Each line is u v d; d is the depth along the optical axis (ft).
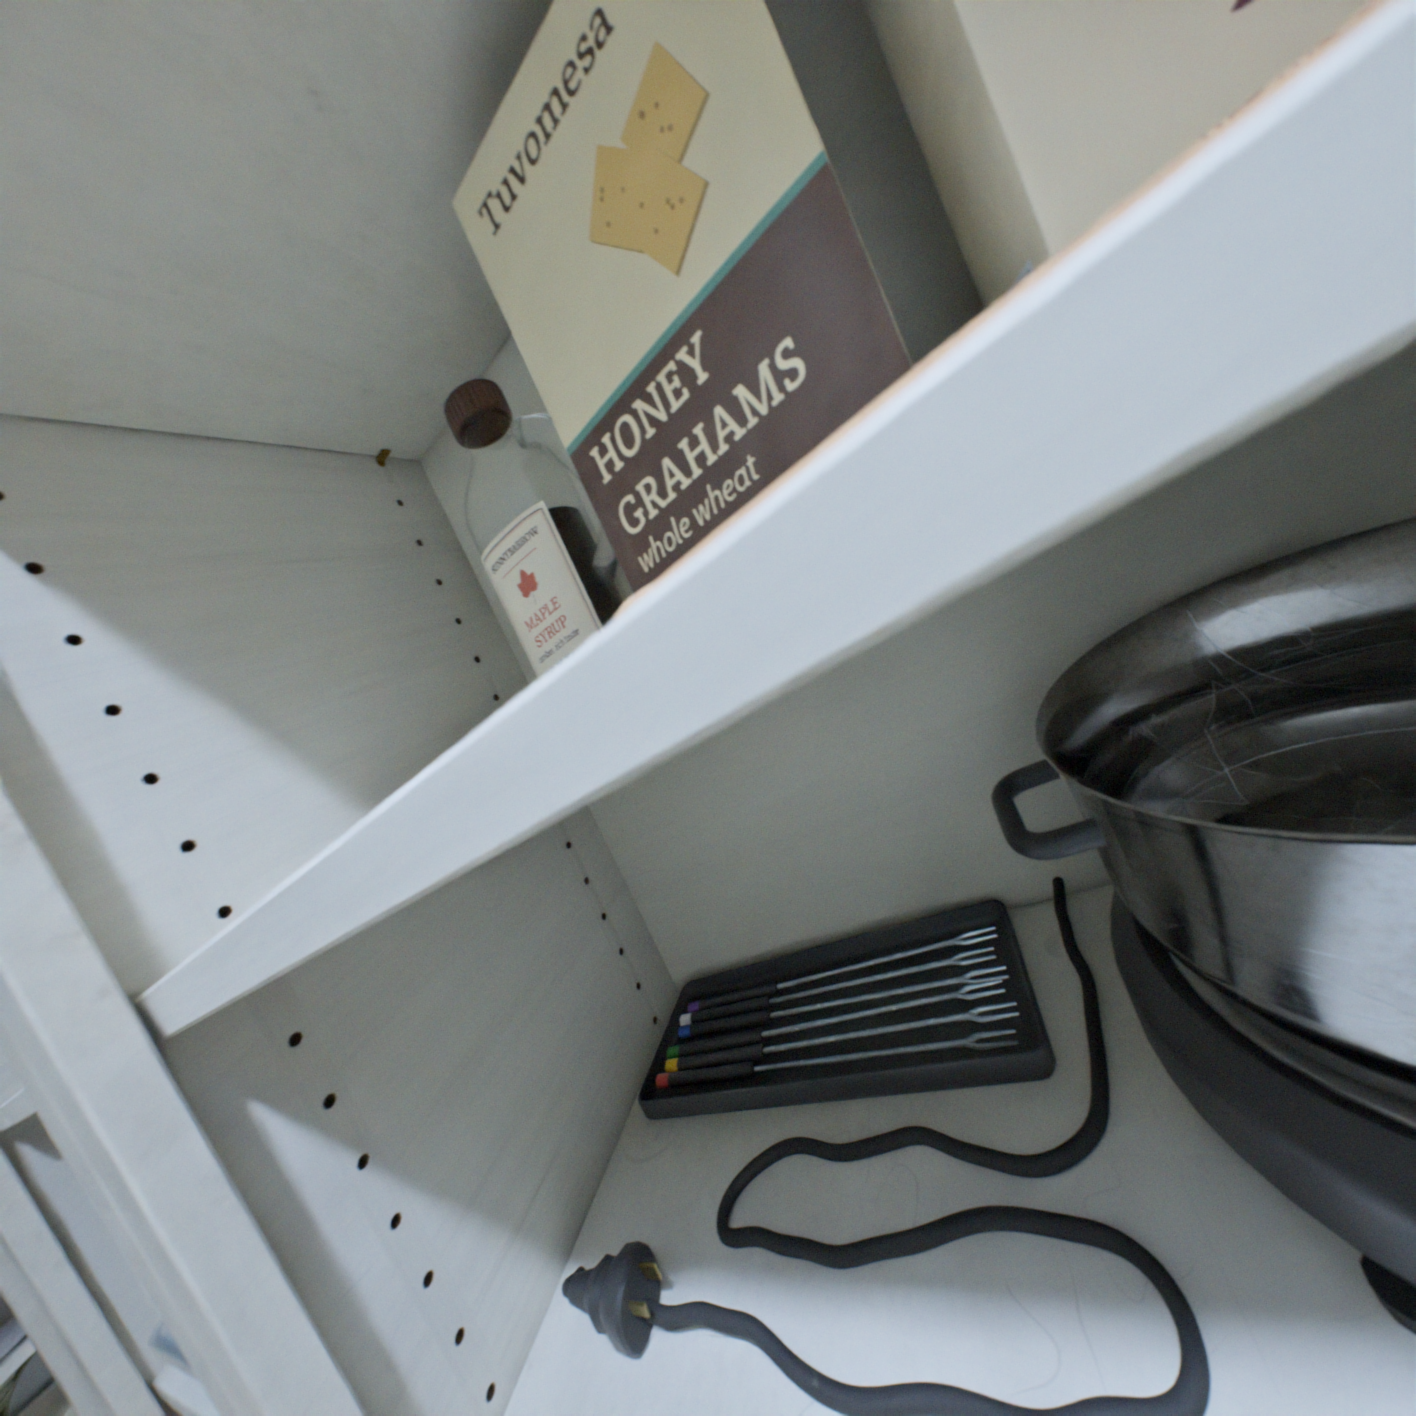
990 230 0.506
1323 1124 0.454
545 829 1.300
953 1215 0.661
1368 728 0.682
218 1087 0.673
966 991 0.921
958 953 1.016
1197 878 0.466
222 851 0.760
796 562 0.178
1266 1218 0.526
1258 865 0.412
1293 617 0.706
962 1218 0.653
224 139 0.613
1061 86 0.403
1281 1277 0.491
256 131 0.624
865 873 1.174
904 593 0.167
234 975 0.476
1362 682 0.681
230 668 0.850
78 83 0.515
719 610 0.194
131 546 0.797
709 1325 0.711
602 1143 1.120
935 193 0.825
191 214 0.655
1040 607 0.910
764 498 0.306
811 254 0.524
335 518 1.112
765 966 1.295
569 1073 1.113
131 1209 0.571
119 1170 0.542
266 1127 0.697
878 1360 0.604
